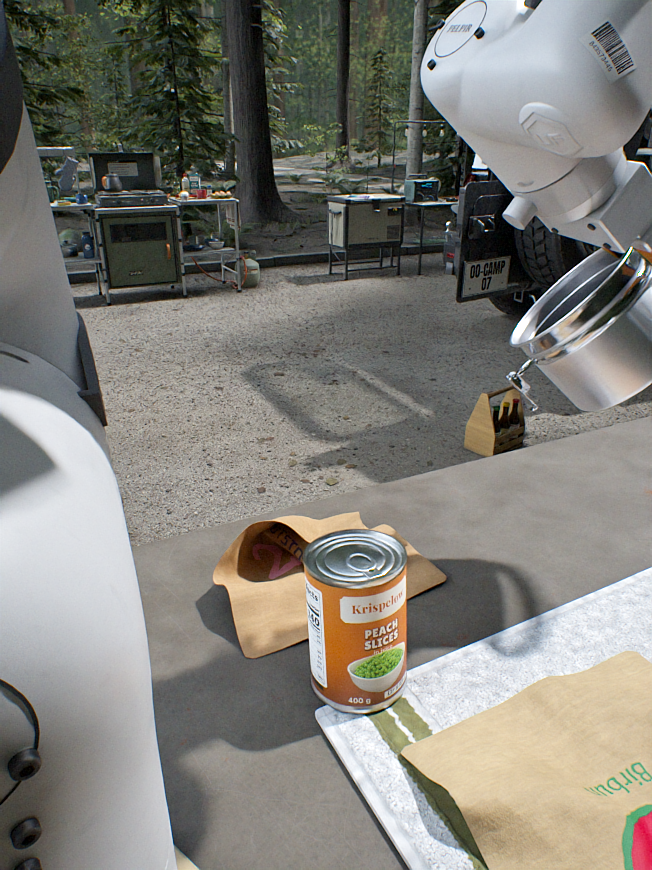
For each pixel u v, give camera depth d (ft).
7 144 0.408
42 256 0.728
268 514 2.367
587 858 1.184
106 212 17.400
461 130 1.323
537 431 10.530
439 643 1.764
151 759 0.615
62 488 0.491
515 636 1.770
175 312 17.678
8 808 0.444
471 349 14.620
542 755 1.415
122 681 0.483
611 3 0.975
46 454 0.514
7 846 0.464
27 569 0.416
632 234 1.485
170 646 1.752
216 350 14.482
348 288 20.543
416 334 15.732
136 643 0.503
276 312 17.697
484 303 18.680
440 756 1.368
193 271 22.653
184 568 2.070
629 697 1.515
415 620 1.848
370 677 1.491
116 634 0.471
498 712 1.528
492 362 13.773
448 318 17.137
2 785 0.430
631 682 1.589
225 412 11.238
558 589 1.976
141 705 0.532
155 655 1.721
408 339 15.339
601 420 10.946
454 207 9.130
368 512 2.381
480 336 15.560
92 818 0.522
